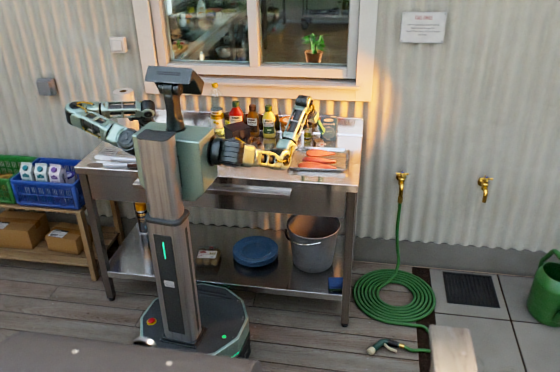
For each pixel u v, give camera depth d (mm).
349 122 2837
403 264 3275
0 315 2977
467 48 2594
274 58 7483
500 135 2770
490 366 2565
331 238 2778
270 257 2934
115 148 2800
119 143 2196
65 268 3341
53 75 3103
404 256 3246
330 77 2804
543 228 2996
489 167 2878
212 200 2583
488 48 2585
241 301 2634
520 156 2820
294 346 2711
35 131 3307
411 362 2598
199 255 2961
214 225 3402
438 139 2845
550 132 2718
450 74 2671
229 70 2891
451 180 2955
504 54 2587
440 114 2780
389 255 3262
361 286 3109
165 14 2864
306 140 2828
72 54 3017
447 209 3049
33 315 2969
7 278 3268
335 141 2806
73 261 3205
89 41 2962
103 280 2982
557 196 2886
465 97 2724
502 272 3170
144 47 2882
